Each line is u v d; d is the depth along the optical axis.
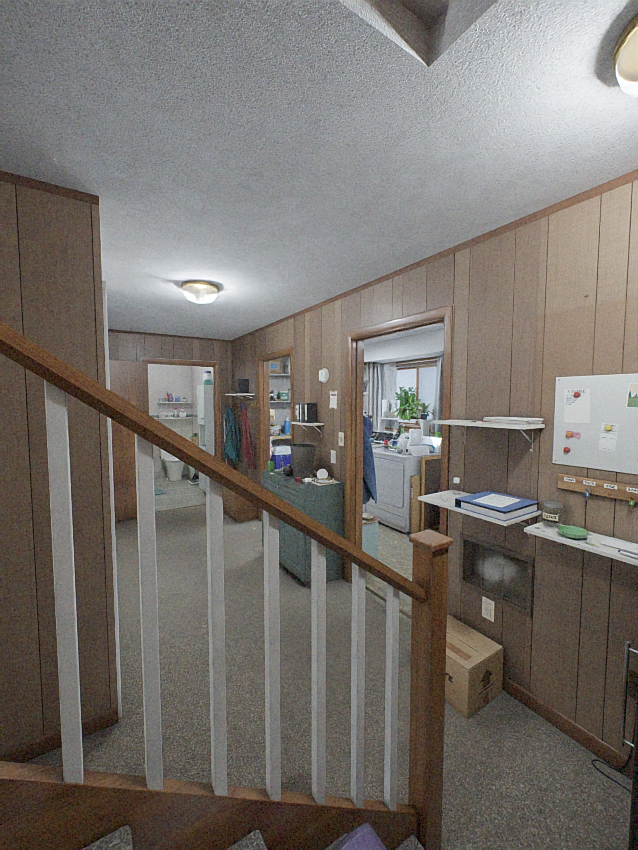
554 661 1.708
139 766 1.523
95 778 0.659
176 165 1.357
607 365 1.495
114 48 0.906
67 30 0.862
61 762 1.540
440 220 1.771
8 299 1.436
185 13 0.824
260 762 1.540
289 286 2.799
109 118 1.131
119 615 2.592
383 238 1.969
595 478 1.544
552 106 1.084
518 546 1.835
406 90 1.029
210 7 0.811
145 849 0.700
